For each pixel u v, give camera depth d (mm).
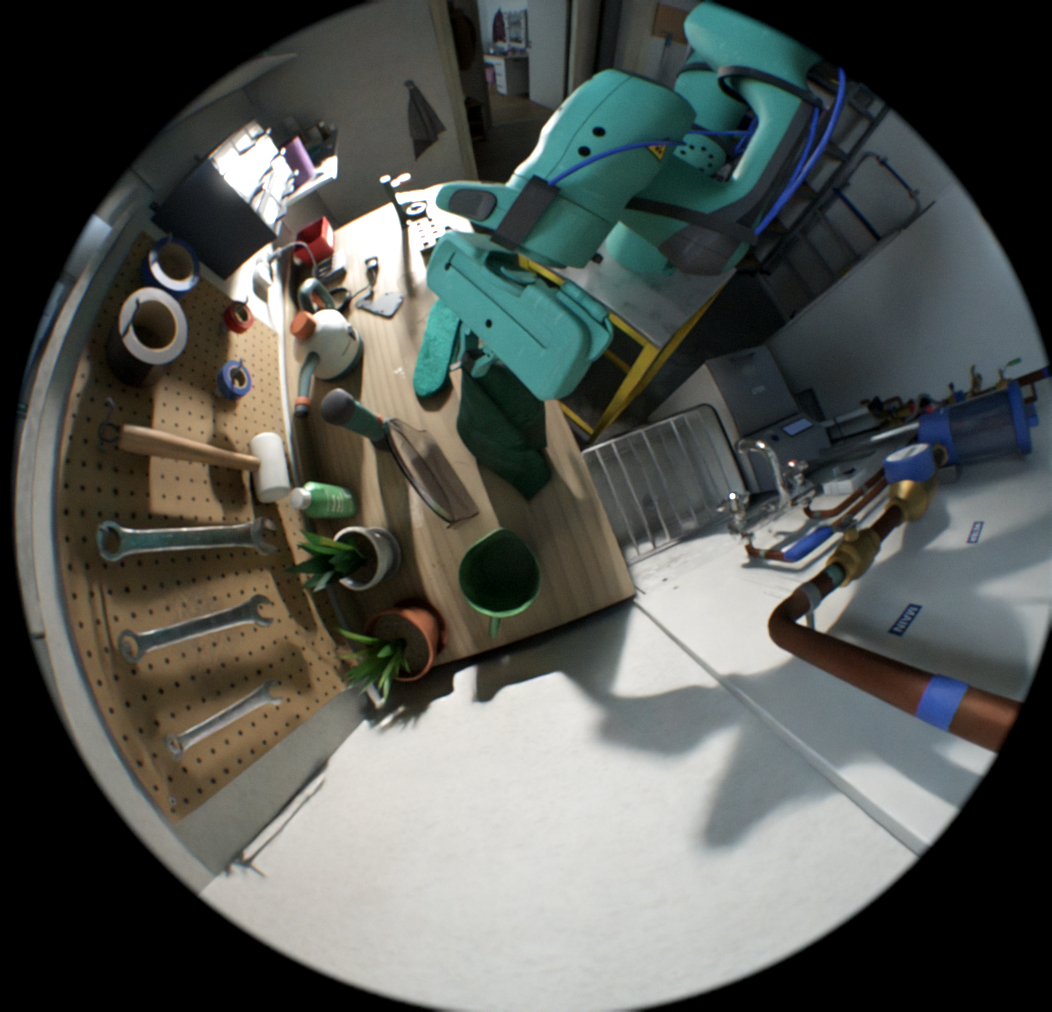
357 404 417
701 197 153
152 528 165
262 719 214
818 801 71
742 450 462
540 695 368
